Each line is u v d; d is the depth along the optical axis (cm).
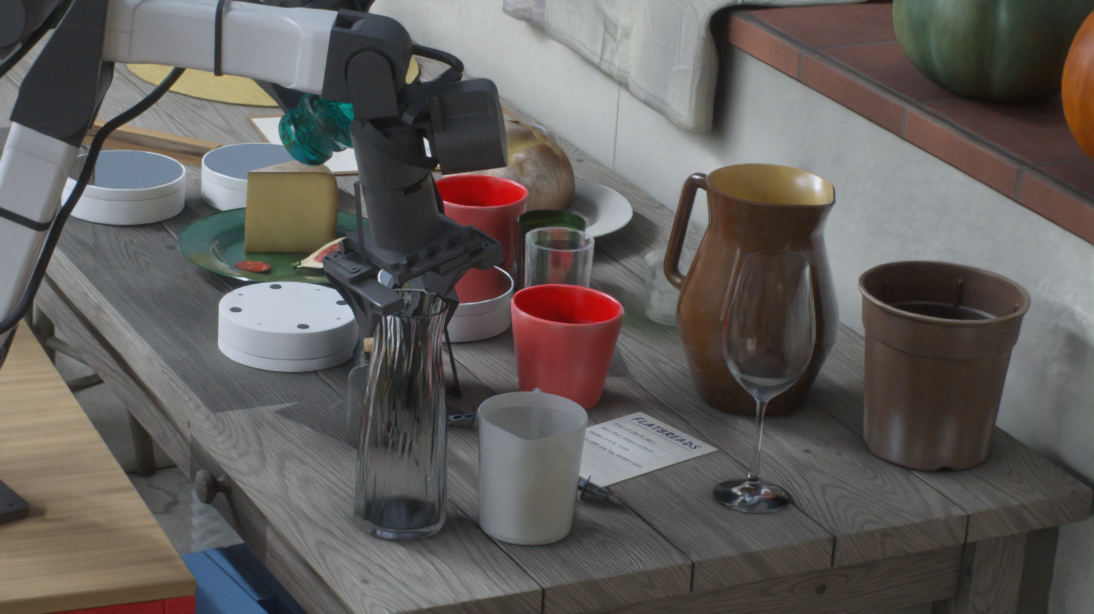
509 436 244.0
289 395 275.9
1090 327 269.8
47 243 238.5
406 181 232.9
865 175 301.8
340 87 229.2
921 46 291.3
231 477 264.7
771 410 277.5
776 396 276.3
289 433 267.6
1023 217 277.6
